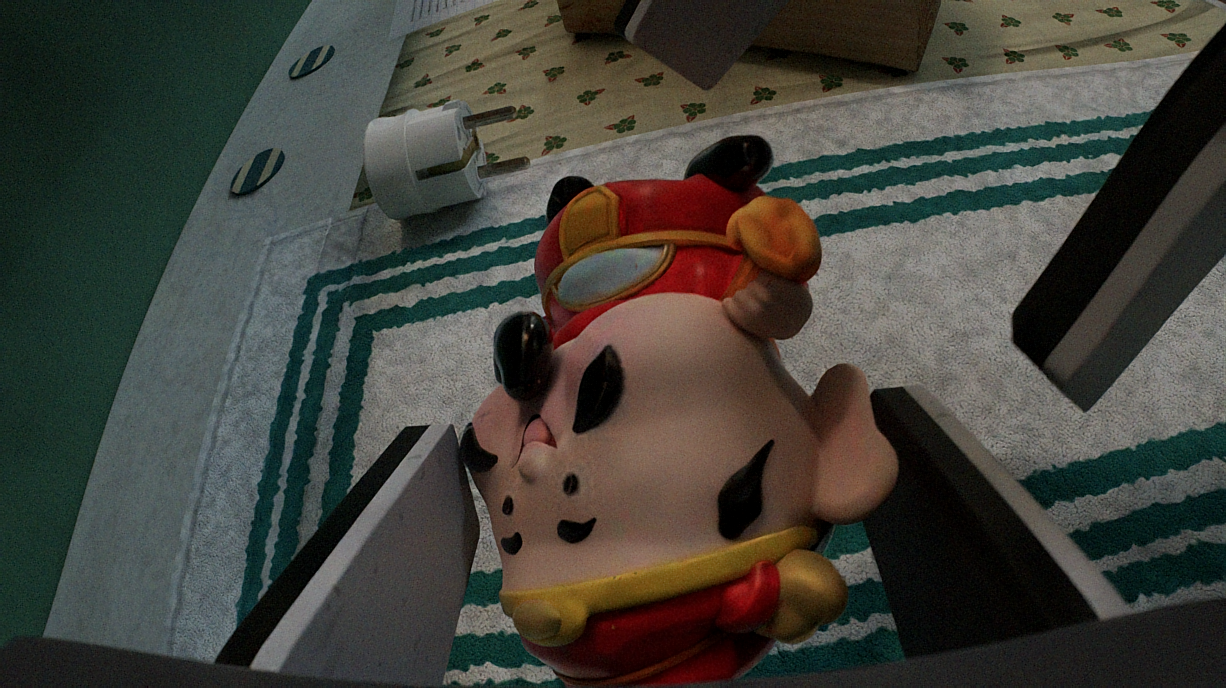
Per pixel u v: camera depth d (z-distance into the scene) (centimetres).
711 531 7.1
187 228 38.4
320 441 25.1
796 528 7.5
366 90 41.6
